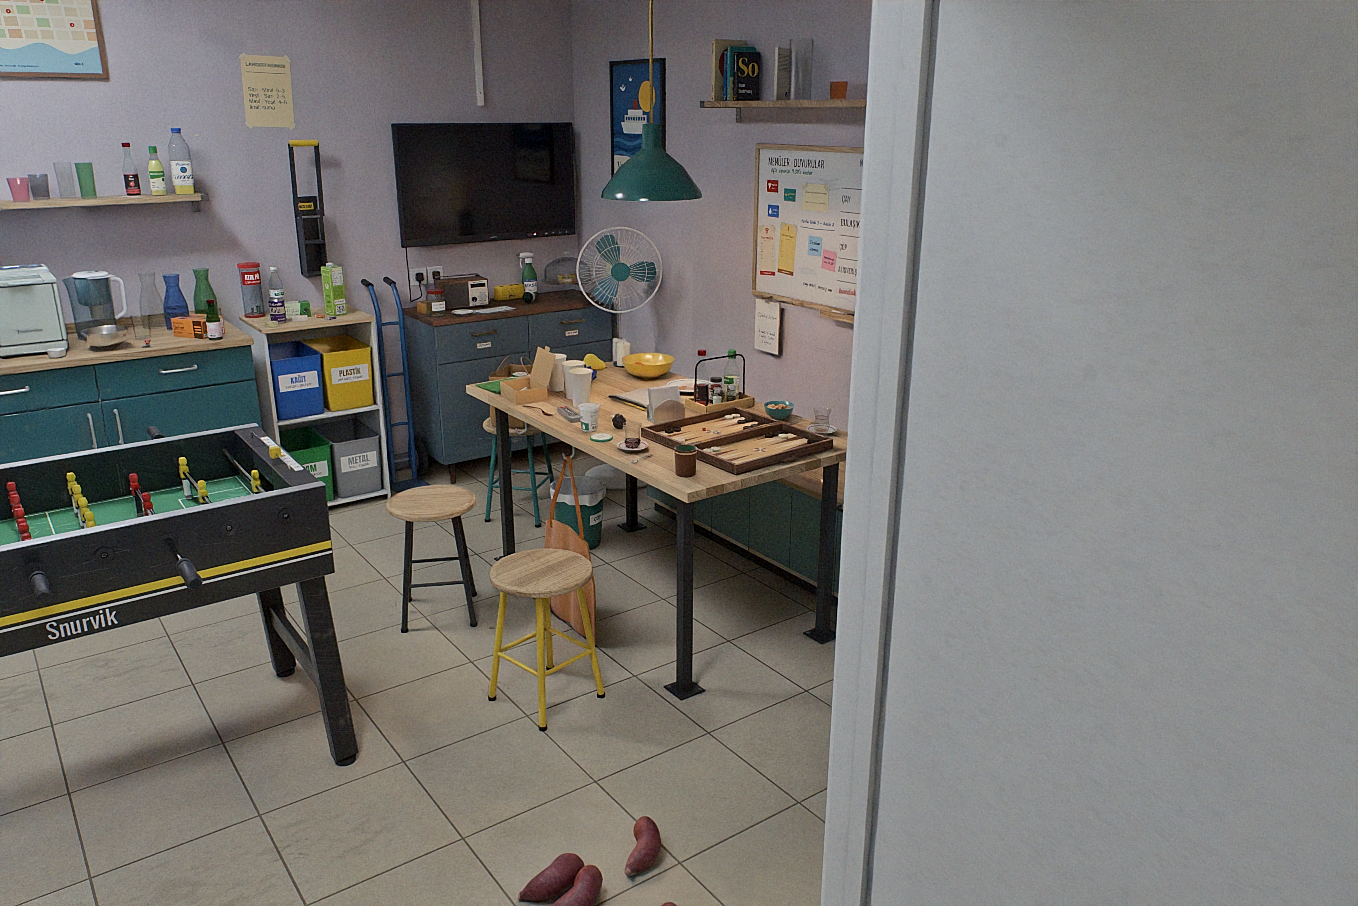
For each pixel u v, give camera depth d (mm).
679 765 2950
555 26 5268
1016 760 1033
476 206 5182
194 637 3662
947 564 1066
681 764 2955
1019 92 895
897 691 1165
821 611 3629
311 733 3100
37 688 3339
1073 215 872
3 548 2285
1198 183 779
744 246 4515
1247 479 787
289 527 2653
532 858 2583
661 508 4778
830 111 3950
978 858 1103
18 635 2341
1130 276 838
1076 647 948
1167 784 893
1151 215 814
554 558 3216
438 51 4947
